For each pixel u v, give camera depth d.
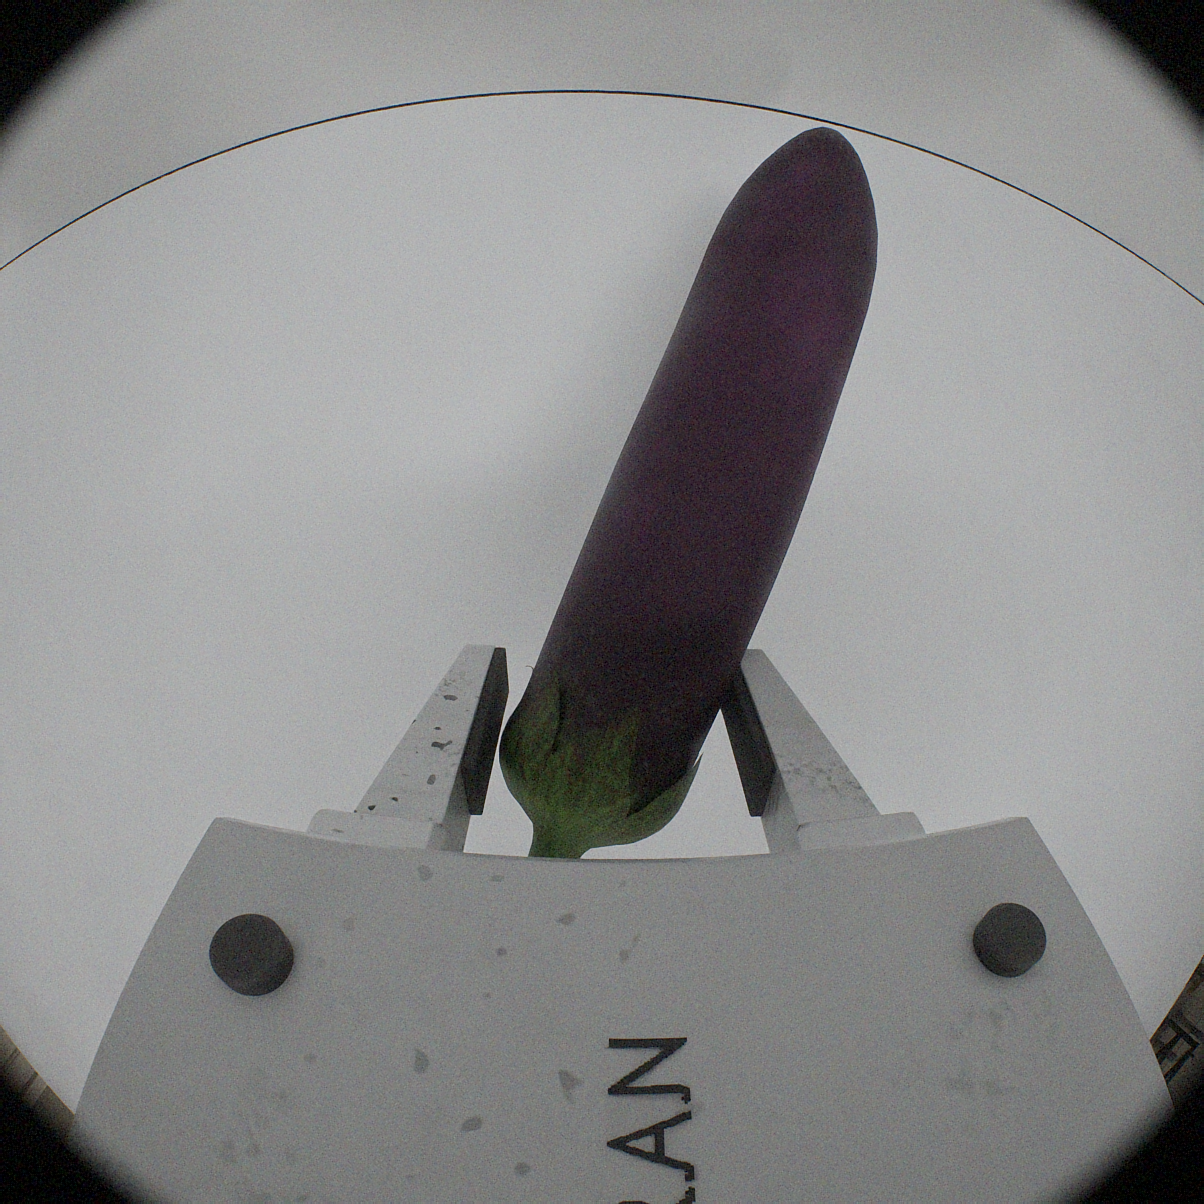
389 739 0.226
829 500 0.228
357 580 0.216
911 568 0.235
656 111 0.196
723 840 0.246
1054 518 0.239
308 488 0.209
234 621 0.214
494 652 0.100
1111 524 0.244
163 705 0.215
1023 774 0.260
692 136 0.199
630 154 0.199
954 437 0.229
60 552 0.199
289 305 0.197
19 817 0.213
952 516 0.234
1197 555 0.258
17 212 0.126
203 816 0.224
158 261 0.184
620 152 0.199
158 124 0.133
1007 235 0.216
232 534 0.209
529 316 0.208
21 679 0.204
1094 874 0.287
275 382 0.202
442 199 0.196
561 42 0.155
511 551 0.220
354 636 0.219
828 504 0.228
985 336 0.223
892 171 0.207
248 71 0.127
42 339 0.179
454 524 0.217
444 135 0.190
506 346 0.209
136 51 0.079
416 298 0.202
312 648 0.218
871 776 0.248
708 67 0.171
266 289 0.194
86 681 0.209
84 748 0.213
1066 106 0.122
